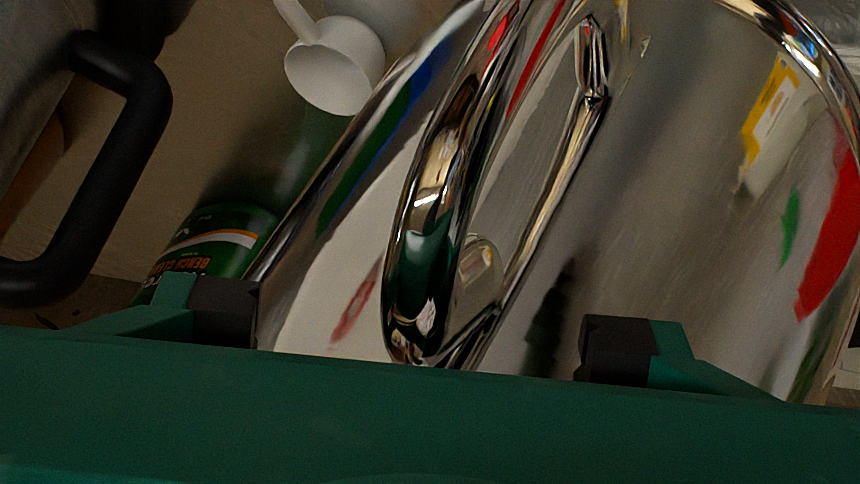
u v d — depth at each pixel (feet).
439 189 0.723
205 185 3.304
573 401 0.660
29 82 2.611
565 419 0.645
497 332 0.881
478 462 0.605
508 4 0.777
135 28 2.854
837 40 2.398
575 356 0.889
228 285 0.821
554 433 0.633
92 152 3.377
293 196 3.213
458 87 0.741
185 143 3.225
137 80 2.668
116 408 0.614
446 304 0.751
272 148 3.126
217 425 0.610
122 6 2.807
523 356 0.872
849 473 0.628
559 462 0.611
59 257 2.460
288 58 2.763
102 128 3.300
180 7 2.929
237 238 3.209
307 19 2.672
